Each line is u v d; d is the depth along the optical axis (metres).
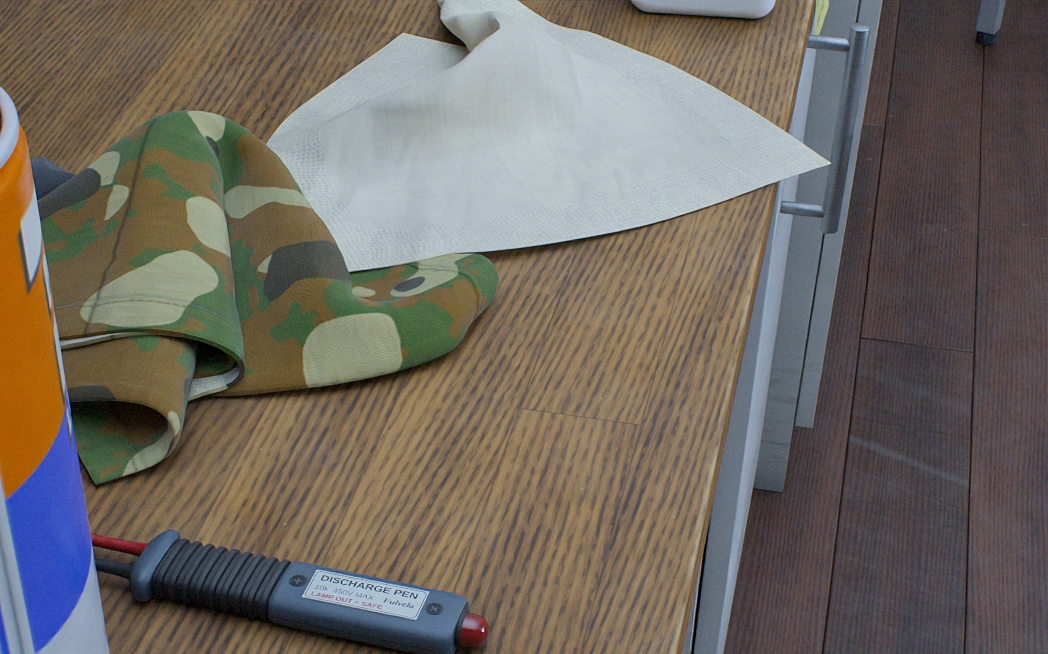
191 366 0.632
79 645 0.474
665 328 0.684
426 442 0.626
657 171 0.774
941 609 1.820
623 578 0.574
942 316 2.231
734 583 1.652
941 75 2.741
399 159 0.762
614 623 0.558
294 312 0.656
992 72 2.754
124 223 0.673
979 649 1.777
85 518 0.469
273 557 0.562
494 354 0.668
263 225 0.695
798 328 1.825
